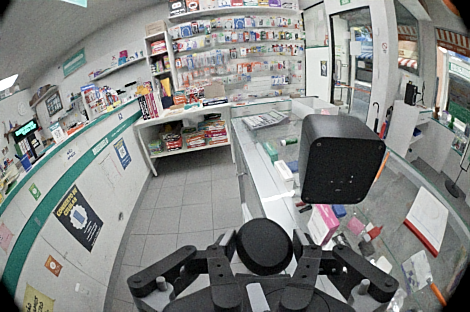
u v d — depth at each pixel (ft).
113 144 4.158
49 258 0.954
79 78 7.620
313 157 0.603
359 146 0.508
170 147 6.351
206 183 5.974
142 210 4.928
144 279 0.177
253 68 9.016
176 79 8.422
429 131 3.516
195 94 6.654
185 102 6.705
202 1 6.291
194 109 5.614
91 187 2.867
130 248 3.524
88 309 1.111
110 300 1.892
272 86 9.977
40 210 1.173
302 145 0.786
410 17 2.459
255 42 8.456
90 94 3.184
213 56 8.246
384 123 3.784
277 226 0.415
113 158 4.067
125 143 4.897
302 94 10.037
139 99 5.236
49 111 7.830
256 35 7.705
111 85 8.626
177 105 6.247
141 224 4.367
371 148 0.489
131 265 3.033
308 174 0.651
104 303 1.655
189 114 5.608
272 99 9.728
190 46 7.737
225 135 6.372
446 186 2.052
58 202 1.715
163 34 6.810
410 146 4.681
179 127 8.316
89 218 2.505
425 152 3.918
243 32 7.910
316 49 7.620
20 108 2.515
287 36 7.842
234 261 3.226
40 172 1.368
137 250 3.493
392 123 4.235
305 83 9.956
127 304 2.001
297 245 0.339
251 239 0.396
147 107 5.414
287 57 9.082
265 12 7.531
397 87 3.733
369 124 5.129
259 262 0.340
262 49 8.312
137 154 5.687
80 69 7.323
